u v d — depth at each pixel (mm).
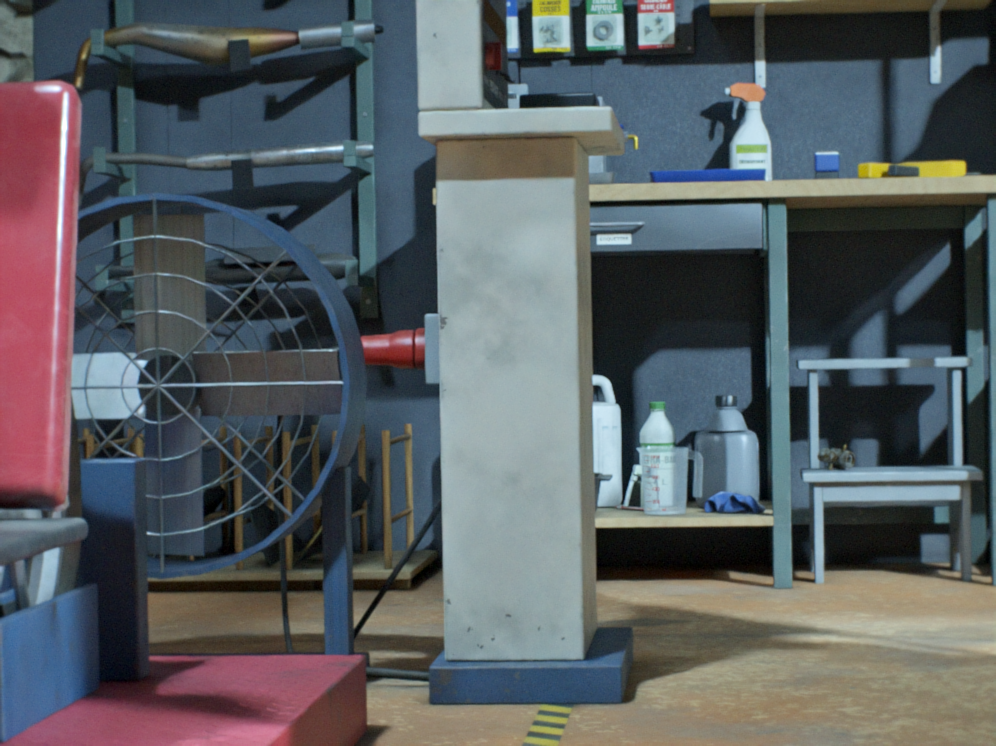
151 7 6108
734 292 5992
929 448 5957
